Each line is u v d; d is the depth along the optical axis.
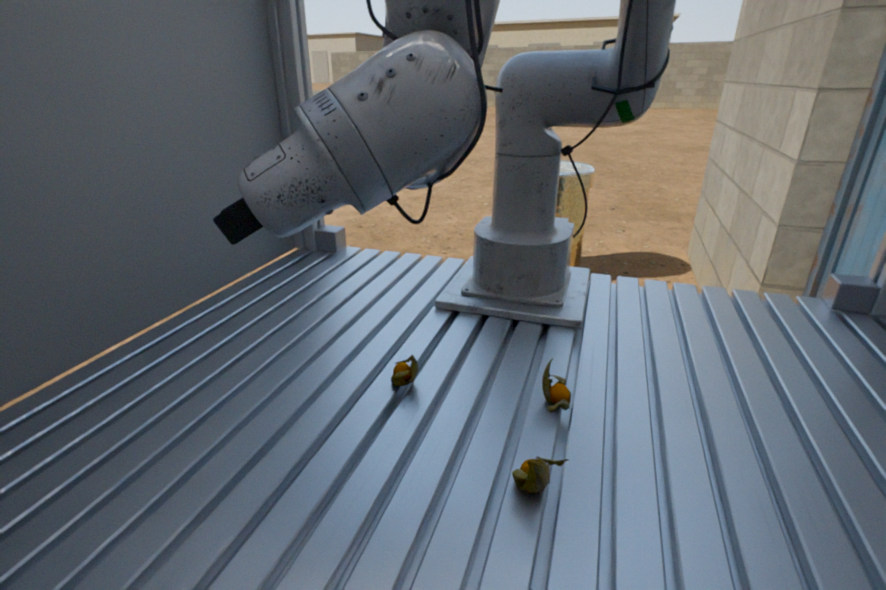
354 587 0.288
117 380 0.488
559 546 0.311
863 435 0.403
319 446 0.415
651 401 0.467
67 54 0.463
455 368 0.517
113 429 0.419
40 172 0.455
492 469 0.373
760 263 1.690
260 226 0.307
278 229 0.297
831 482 0.361
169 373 0.498
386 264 0.782
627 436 0.405
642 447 0.393
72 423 0.427
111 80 0.507
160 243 0.590
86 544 0.316
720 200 2.423
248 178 0.289
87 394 0.466
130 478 0.373
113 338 0.548
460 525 0.327
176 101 0.585
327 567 0.300
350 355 0.532
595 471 0.370
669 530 0.336
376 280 0.719
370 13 0.343
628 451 0.389
